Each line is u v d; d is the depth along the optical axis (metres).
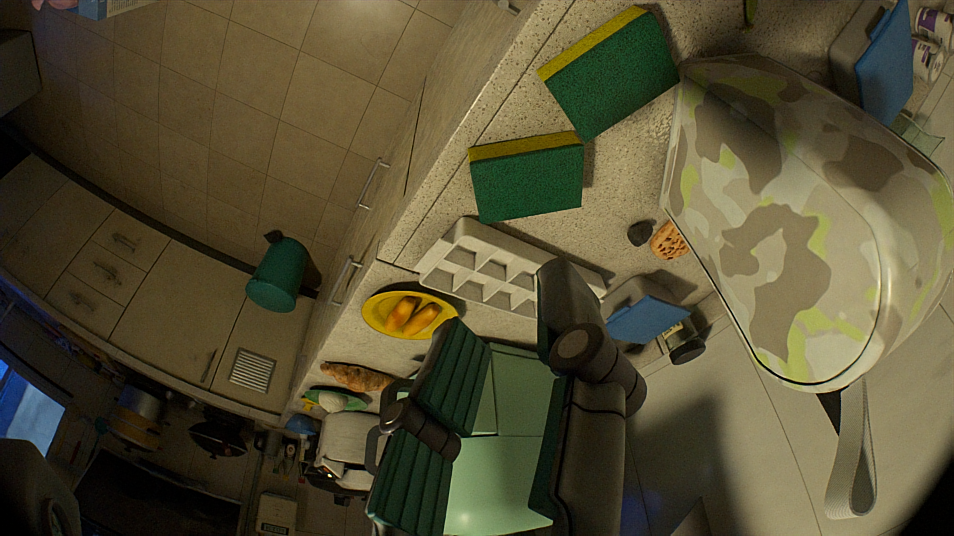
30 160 0.975
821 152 0.125
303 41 0.998
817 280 0.122
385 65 1.068
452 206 0.344
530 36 0.246
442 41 1.030
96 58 0.898
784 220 0.150
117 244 1.159
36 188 0.941
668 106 0.282
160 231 1.435
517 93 0.274
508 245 0.352
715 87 0.212
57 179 1.071
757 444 0.296
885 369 0.179
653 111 0.285
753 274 0.184
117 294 1.014
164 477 0.784
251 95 1.094
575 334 0.070
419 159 0.517
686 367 0.488
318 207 1.422
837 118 0.137
